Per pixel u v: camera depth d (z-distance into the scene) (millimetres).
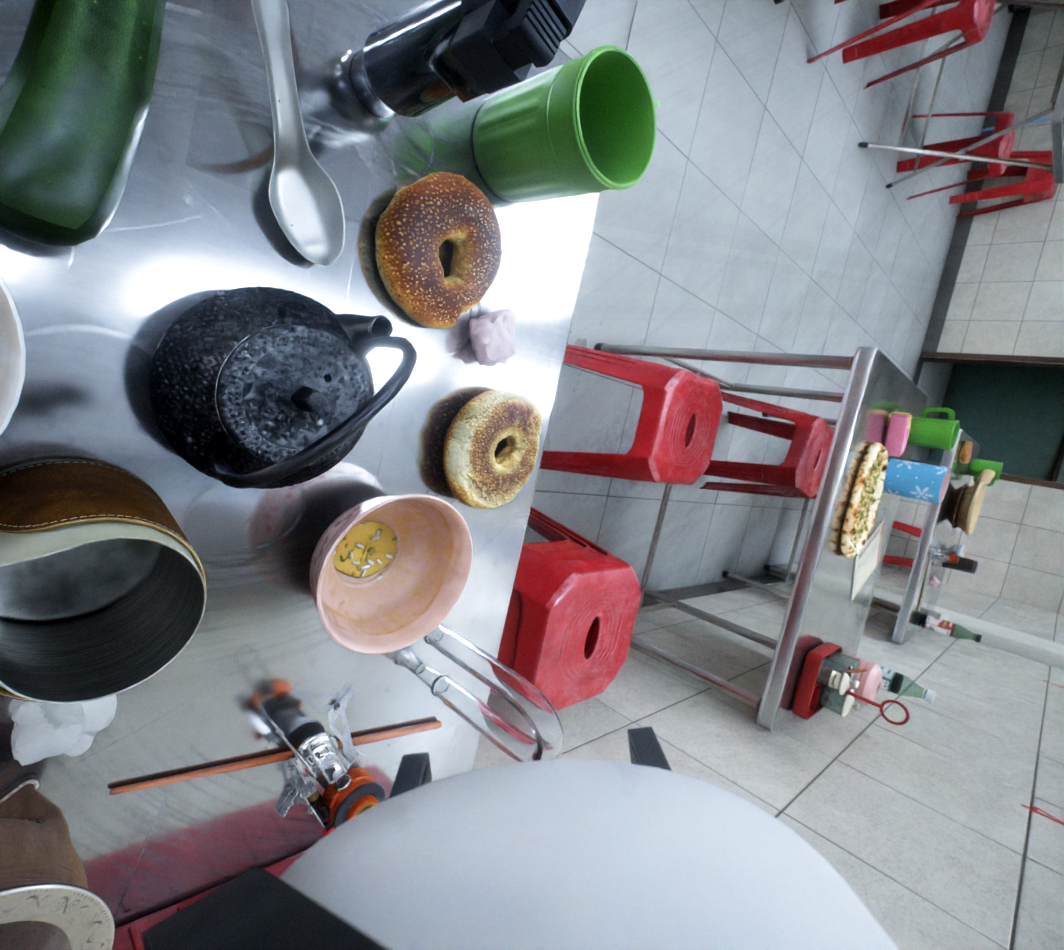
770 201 2258
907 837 957
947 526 2325
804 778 1081
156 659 241
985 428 5207
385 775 467
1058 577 3776
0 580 269
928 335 4422
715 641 1790
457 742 520
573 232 487
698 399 1297
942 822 1024
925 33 2264
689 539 2377
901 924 760
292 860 412
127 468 297
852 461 1202
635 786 62
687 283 1967
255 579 356
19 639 256
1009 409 5104
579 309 1612
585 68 326
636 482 2005
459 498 431
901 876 856
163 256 288
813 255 2654
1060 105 2221
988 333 4167
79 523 214
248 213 311
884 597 2803
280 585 369
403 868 53
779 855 56
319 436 298
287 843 414
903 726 1416
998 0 2621
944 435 1407
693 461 1340
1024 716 1661
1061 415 4863
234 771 373
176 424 272
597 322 1678
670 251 1859
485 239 391
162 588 289
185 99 281
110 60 227
